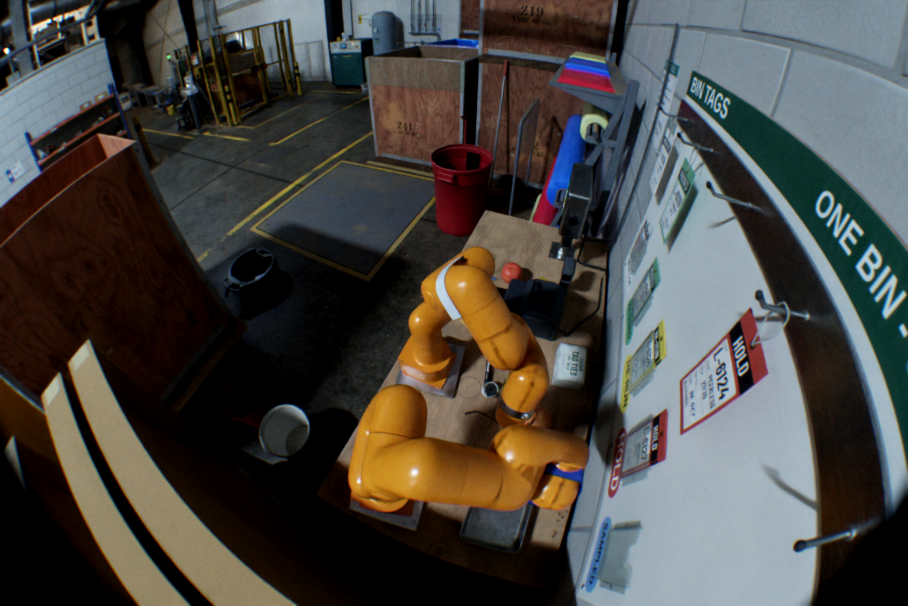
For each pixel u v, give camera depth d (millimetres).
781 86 270
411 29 6496
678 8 748
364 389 1675
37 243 464
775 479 129
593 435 732
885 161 104
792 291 199
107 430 284
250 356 1738
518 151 2174
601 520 402
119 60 13195
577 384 824
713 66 503
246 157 4174
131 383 546
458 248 2705
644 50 1302
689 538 183
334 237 2762
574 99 2678
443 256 2621
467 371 902
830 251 161
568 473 341
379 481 282
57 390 274
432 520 553
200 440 797
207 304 1435
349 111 5721
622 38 2318
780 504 107
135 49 11458
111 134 3092
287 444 1328
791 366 176
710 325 359
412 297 2266
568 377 833
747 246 313
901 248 79
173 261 1190
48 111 1848
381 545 955
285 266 2436
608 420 673
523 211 3166
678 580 149
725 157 398
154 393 1041
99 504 159
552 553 477
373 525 527
